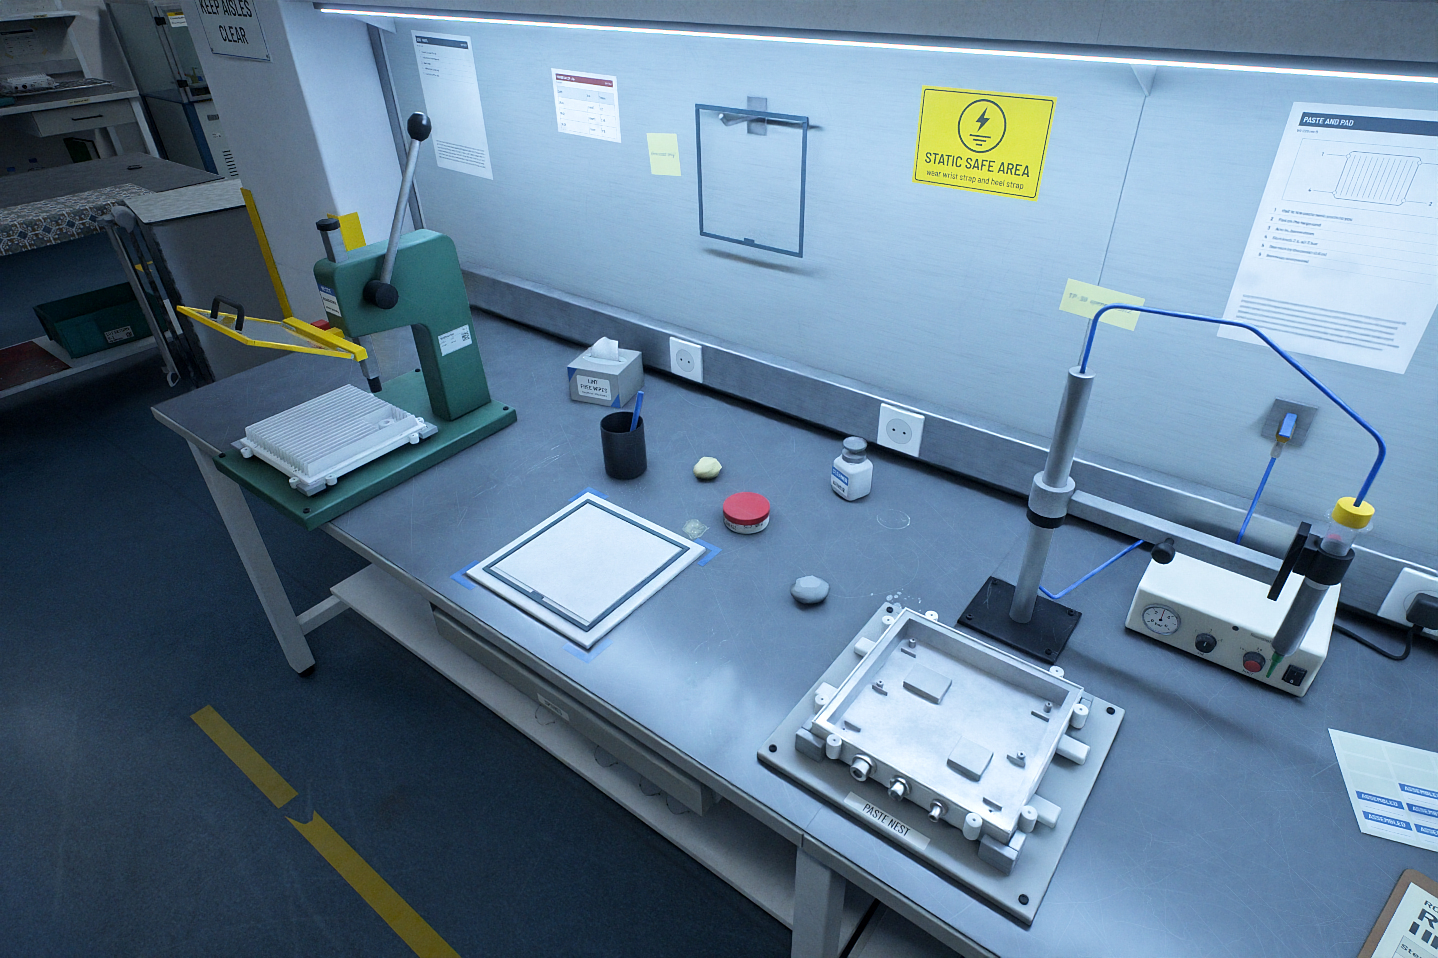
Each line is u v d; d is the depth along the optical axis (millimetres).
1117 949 801
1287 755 981
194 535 2786
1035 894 835
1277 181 1000
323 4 1567
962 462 1422
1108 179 1113
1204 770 966
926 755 961
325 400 1597
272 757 2026
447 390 1595
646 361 1810
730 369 1662
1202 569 1135
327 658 2299
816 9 978
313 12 1866
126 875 1778
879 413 1483
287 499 1417
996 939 811
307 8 1853
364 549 1357
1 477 3112
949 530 1355
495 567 1287
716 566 1291
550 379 1840
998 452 1369
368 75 2011
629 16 1145
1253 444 1156
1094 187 1129
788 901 1510
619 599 1221
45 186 3385
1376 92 909
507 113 1774
